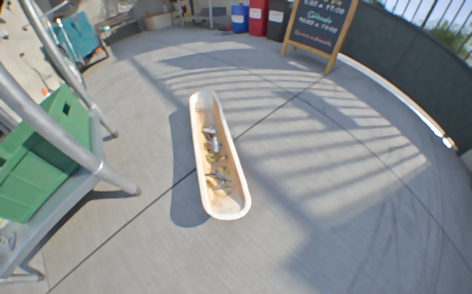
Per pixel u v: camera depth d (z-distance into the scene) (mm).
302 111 726
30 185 145
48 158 178
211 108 640
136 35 2688
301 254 368
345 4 584
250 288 315
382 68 1105
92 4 1455
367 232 384
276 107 731
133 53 1480
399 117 832
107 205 418
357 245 363
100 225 371
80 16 751
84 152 219
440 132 844
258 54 1188
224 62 1050
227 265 354
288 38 1048
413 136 711
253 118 677
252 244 391
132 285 280
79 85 322
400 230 363
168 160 542
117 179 333
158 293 282
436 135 785
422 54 617
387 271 283
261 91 810
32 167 143
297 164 547
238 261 361
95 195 432
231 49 1259
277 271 343
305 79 946
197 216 433
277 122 669
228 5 2058
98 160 265
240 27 1736
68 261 257
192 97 621
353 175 520
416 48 638
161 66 1062
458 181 454
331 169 536
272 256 369
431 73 632
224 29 1807
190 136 610
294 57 1219
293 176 519
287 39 1056
